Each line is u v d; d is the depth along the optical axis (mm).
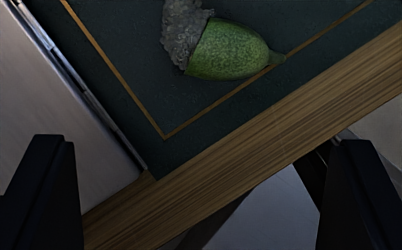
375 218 90
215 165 221
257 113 216
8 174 207
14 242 82
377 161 103
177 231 228
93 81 211
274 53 196
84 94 204
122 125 216
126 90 212
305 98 215
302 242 794
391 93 215
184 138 218
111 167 208
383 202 92
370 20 208
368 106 216
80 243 120
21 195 92
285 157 221
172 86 212
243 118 216
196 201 225
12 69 197
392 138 1023
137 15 205
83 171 208
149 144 218
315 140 219
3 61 196
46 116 202
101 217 226
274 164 222
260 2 205
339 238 104
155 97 213
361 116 218
